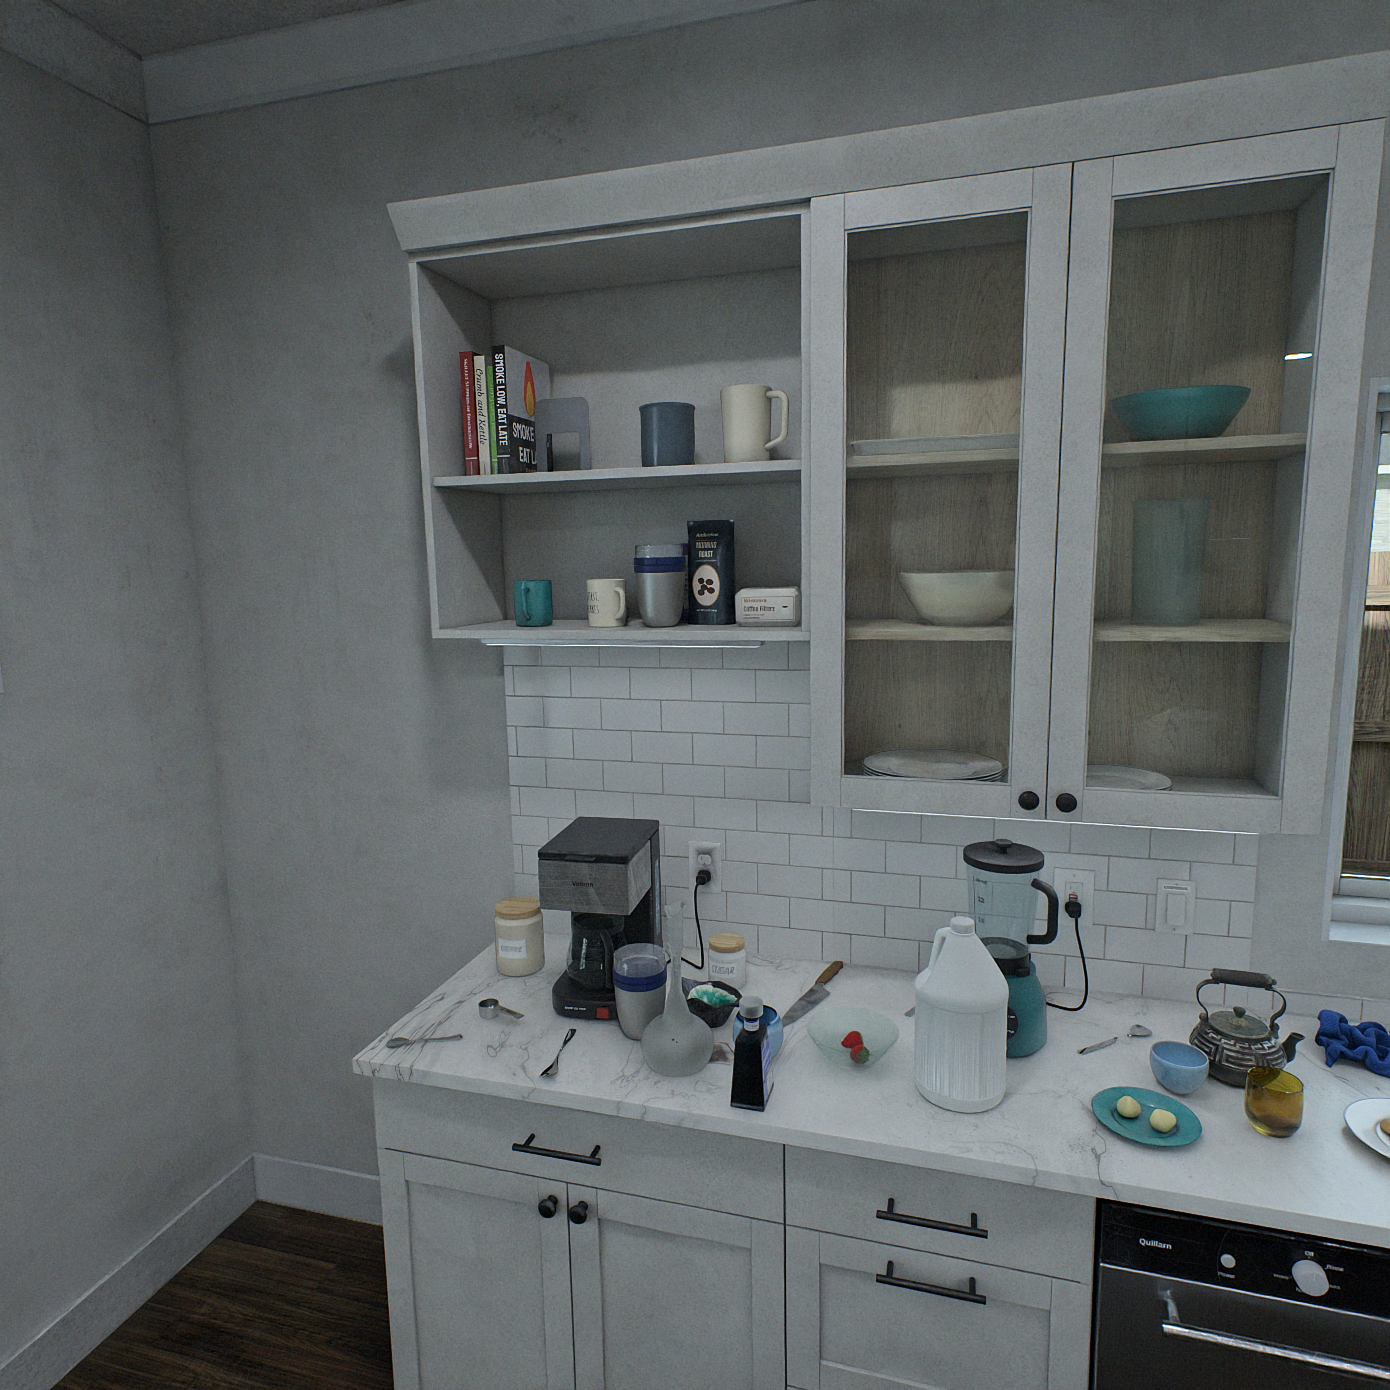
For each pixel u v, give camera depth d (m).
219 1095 2.601
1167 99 1.387
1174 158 1.422
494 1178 1.735
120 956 2.285
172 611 2.405
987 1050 1.528
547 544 2.158
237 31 2.094
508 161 2.062
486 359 1.888
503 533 2.186
